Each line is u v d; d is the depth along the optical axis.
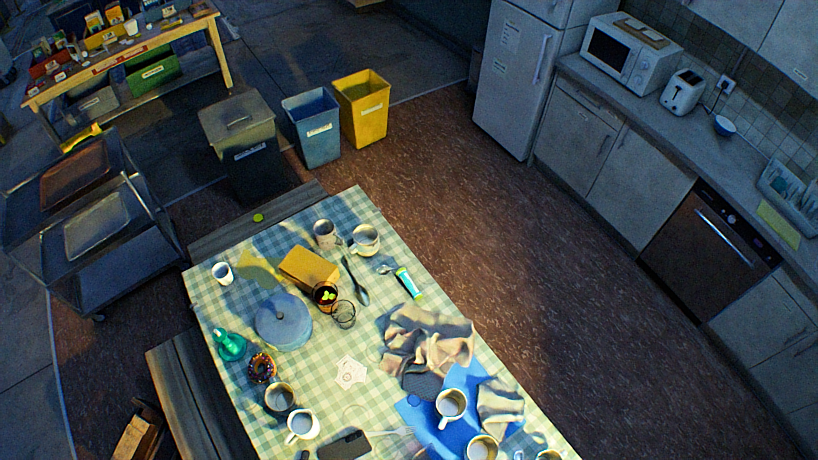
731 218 1.589
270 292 1.364
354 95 2.793
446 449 1.078
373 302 1.360
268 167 2.406
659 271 2.170
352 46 3.778
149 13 2.659
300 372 1.203
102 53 2.455
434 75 3.487
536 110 2.423
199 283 1.368
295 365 1.215
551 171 2.720
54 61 2.322
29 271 1.424
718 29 1.650
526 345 2.047
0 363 1.709
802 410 1.460
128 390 1.765
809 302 1.324
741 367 1.867
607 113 2.015
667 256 2.074
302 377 1.193
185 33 2.743
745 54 1.584
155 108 3.190
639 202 2.092
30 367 1.738
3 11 5.427
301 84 3.363
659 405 1.825
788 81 1.434
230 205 2.537
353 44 3.803
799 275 1.315
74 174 1.544
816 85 1.132
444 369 1.226
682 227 1.904
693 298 2.004
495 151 2.912
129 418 1.676
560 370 1.963
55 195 1.464
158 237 2.184
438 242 2.420
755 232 1.509
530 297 2.218
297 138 2.528
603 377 1.934
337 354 1.245
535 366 1.977
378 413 1.139
